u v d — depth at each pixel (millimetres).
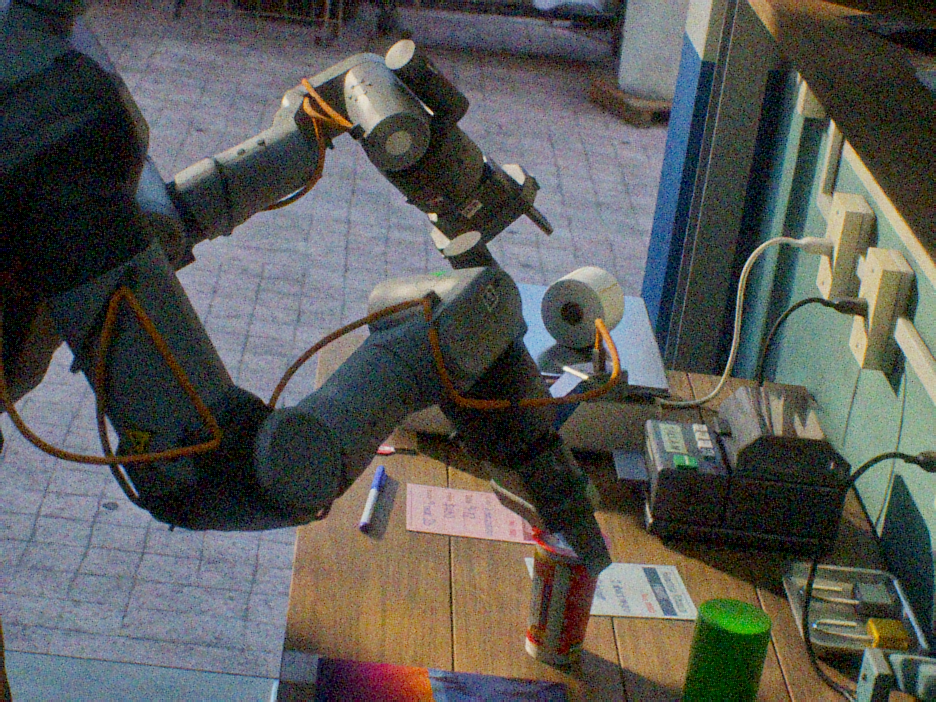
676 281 3042
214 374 1473
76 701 3337
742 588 2023
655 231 3177
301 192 2039
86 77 1418
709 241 2809
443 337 1627
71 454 1421
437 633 1859
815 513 2088
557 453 1741
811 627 1959
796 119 2832
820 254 2390
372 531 2032
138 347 1440
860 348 2209
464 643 1849
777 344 2789
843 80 1651
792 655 1909
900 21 1891
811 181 2698
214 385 1471
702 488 2075
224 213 2013
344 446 1561
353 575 1941
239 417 1463
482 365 1655
